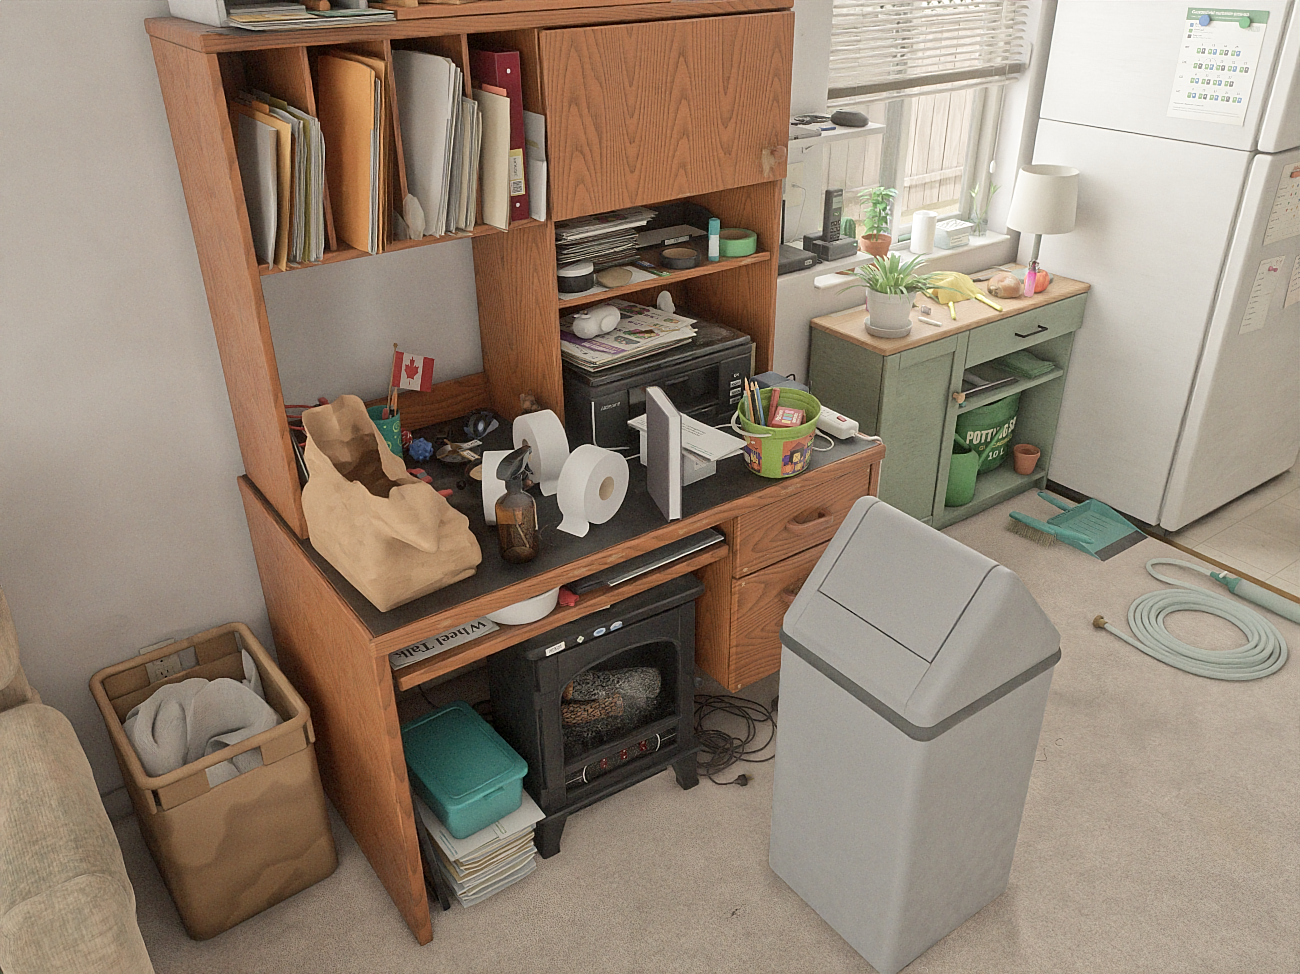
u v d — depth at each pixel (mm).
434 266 2332
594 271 2313
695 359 2334
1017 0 3151
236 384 2062
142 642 2270
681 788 2457
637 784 2470
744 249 2397
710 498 2129
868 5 2819
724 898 2185
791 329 3073
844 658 1824
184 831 1974
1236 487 3509
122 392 2049
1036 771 2497
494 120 1885
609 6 1953
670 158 2137
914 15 2942
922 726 1715
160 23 1739
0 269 1851
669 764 2359
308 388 2269
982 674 1750
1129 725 2634
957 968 2039
